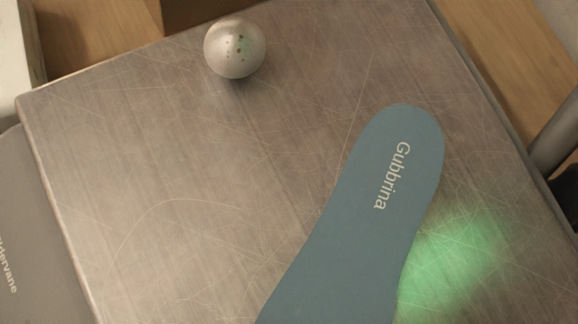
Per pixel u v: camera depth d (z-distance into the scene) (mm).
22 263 533
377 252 508
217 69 533
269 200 524
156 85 552
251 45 524
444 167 540
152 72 556
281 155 537
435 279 509
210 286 499
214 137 539
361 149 535
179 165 530
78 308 508
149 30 690
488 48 702
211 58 529
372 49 573
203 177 527
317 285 497
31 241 532
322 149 540
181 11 657
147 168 528
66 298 513
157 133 538
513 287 509
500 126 555
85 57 676
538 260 517
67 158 527
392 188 525
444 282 508
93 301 491
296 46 570
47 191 519
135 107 545
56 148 530
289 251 511
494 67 695
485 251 518
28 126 535
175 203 519
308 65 564
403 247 510
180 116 544
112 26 690
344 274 501
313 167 534
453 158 543
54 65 672
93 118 540
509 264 515
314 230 511
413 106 550
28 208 537
